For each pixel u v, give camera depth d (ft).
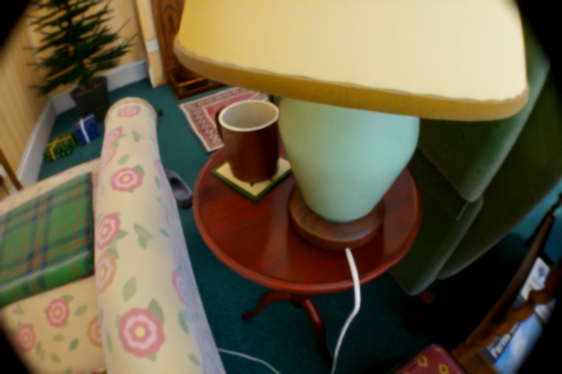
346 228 1.070
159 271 1.153
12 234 1.649
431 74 0.332
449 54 0.315
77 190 2.004
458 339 2.249
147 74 7.598
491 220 1.339
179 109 5.870
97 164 2.316
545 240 2.099
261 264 1.087
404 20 0.306
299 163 0.871
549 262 1.867
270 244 1.153
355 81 0.359
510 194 1.162
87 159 4.813
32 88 5.042
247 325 2.635
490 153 0.952
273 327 2.612
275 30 0.369
